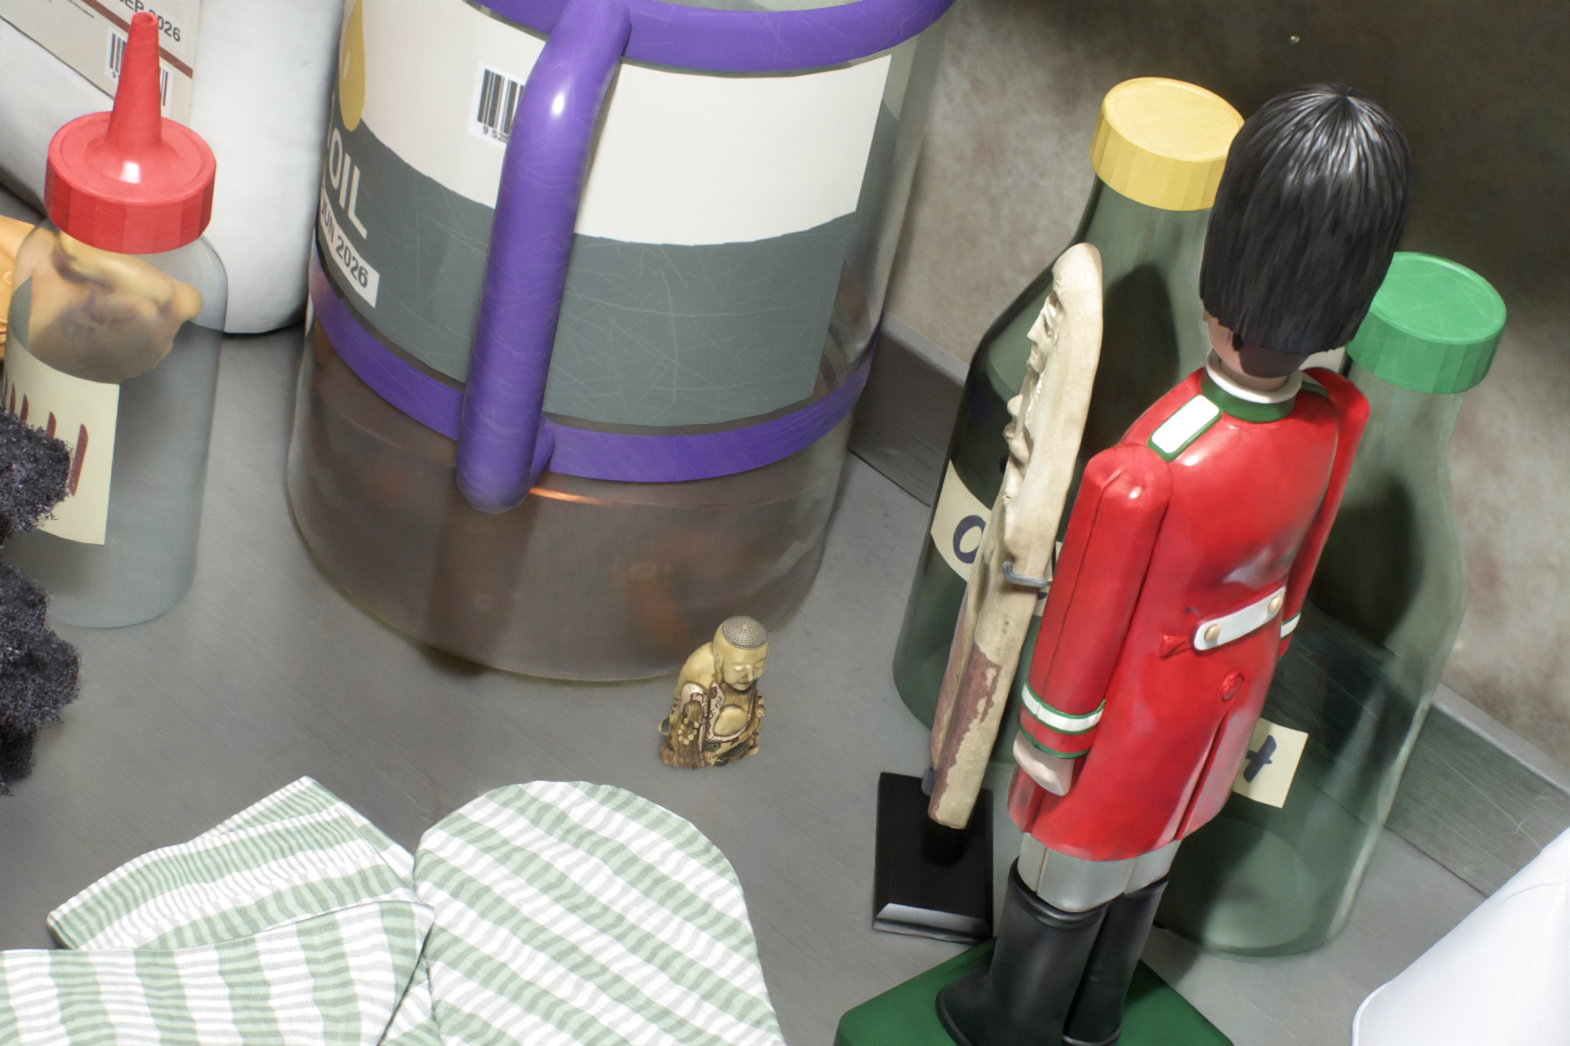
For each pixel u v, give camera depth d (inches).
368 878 40.20
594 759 42.89
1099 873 37.66
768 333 41.13
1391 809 44.34
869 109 39.93
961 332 46.97
